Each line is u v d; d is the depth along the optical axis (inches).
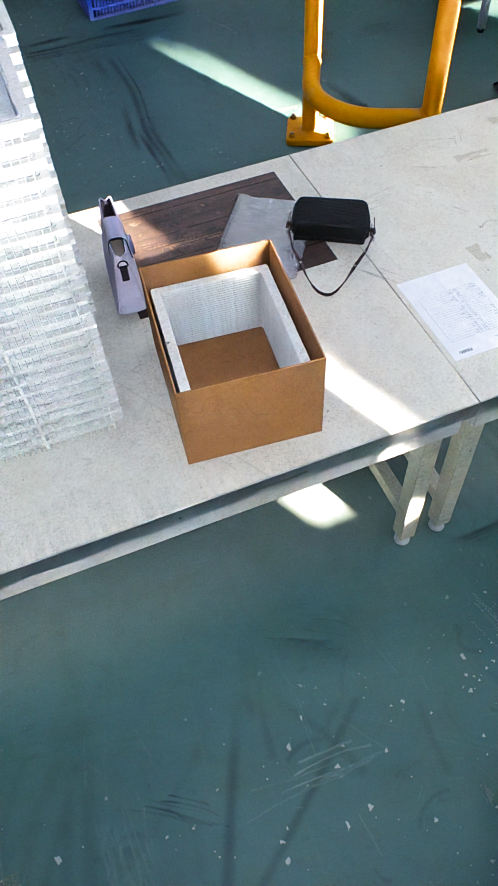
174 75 158.29
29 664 81.69
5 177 43.40
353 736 75.57
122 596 86.08
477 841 69.41
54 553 57.86
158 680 79.96
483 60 156.09
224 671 80.22
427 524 89.94
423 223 80.13
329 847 69.68
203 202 84.11
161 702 78.53
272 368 68.19
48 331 54.53
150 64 161.66
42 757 75.73
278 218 81.07
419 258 76.73
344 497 92.79
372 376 67.31
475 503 91.40
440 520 86.74
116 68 161.28
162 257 78.64
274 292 64.05
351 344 69.83
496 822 70.29
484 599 83.81
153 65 161.33
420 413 64.50
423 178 85.01
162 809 72.30
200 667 80.61
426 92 113.65
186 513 60.48
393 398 65.65
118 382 68.30
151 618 84.28
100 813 72.34
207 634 82.83
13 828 71.89
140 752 75.59
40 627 84.24
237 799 72.53
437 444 71.77
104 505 60.30
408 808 71.35
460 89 149.58
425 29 165.48
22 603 86.13
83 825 71.77
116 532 58.75
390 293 73.77
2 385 56.56
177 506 59.92
